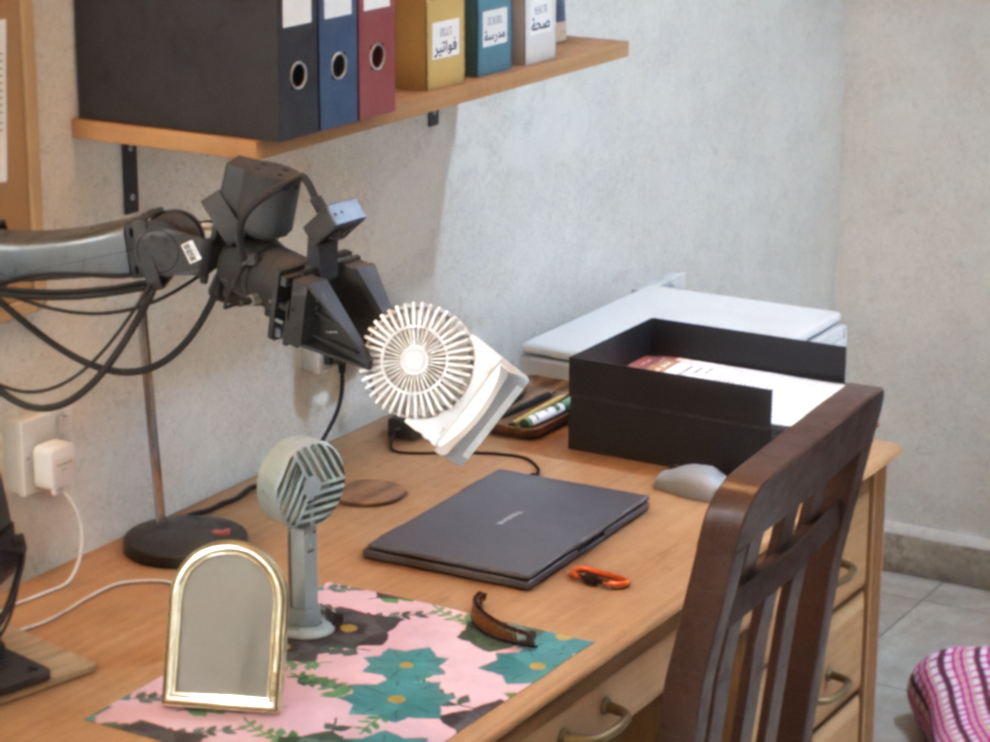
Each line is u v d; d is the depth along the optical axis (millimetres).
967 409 4823
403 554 2884
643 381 3237
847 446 2472
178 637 2492
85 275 2403
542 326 3874
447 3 3015
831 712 3337
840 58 4756
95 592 2796
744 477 2277
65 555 2930
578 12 3825
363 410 3455
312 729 2445
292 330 2313
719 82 4302
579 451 3313
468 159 3603
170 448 3079
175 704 2486
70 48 2804
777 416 3199
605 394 3272
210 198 2356
